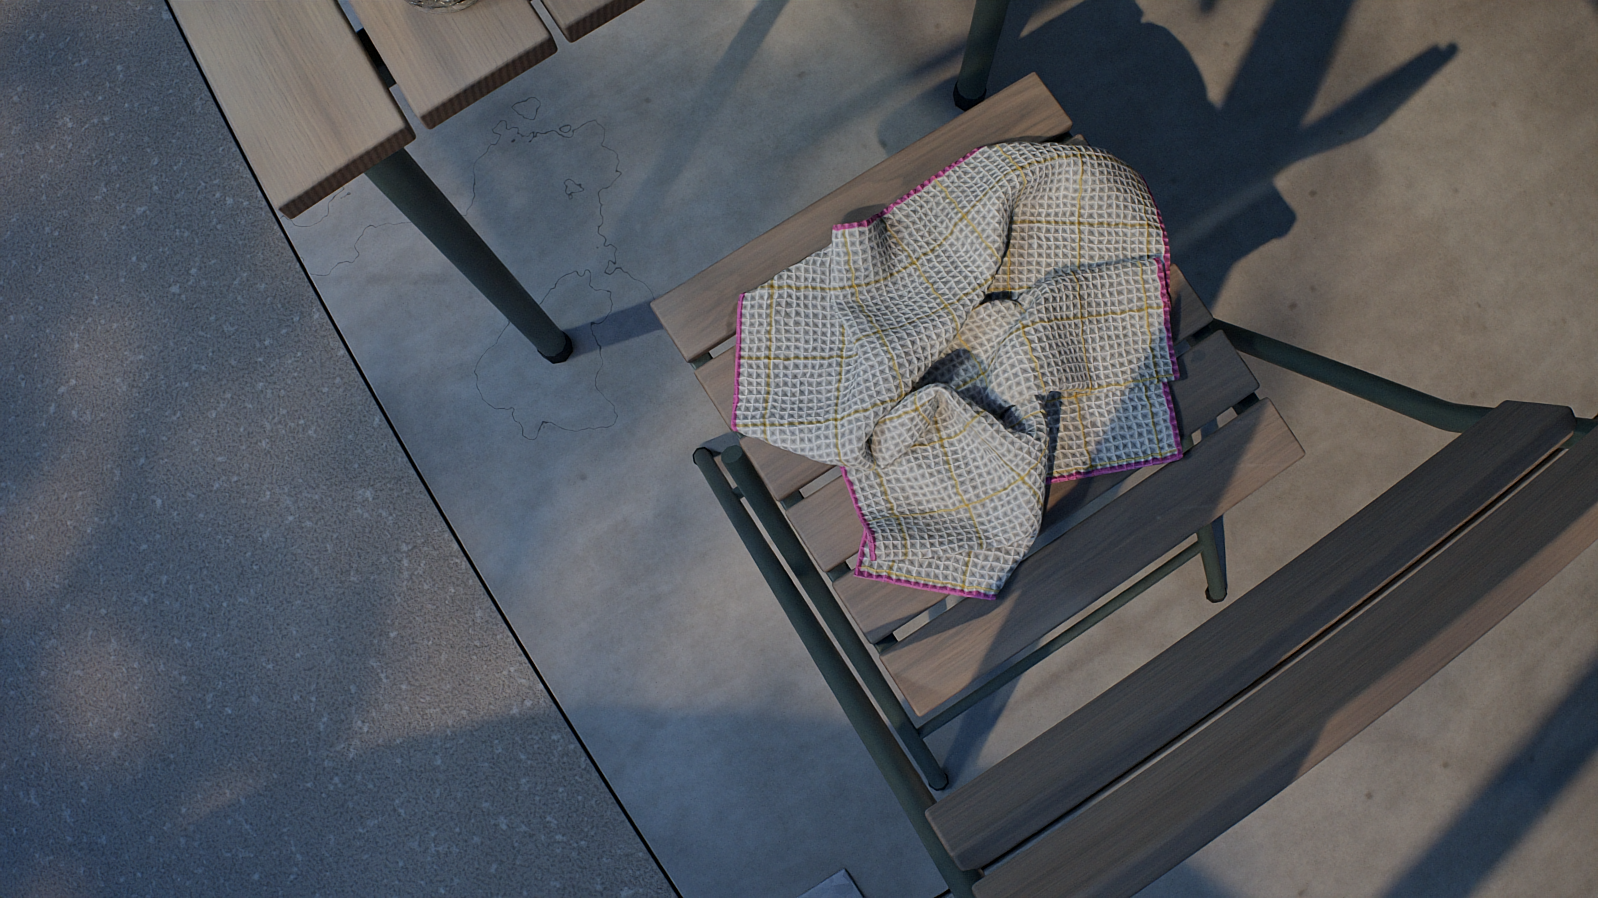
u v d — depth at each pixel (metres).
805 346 0.916
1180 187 1.417
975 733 1.329
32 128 1.453
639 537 1.364
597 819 1.320
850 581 0.893
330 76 0.675
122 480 1.382
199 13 0.683
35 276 1.422
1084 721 0.635
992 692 1.250
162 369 1.401
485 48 0.675
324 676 1.346
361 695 1.342
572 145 1.433
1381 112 1.430
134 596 1.361
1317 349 1.387
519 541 1.365
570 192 1.424
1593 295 1.394
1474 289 1.396
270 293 1.413
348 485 1.378
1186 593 1.348
